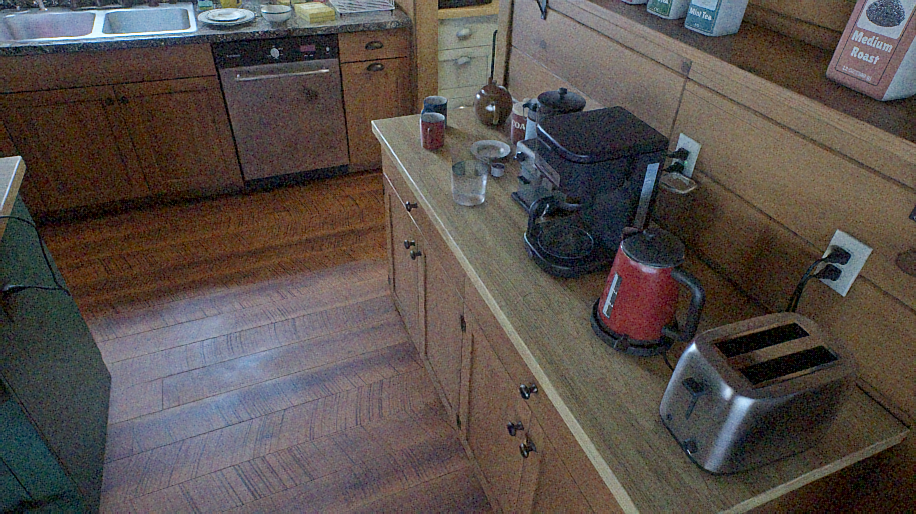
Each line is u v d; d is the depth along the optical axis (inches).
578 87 70.39
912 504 43.01
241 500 73.19
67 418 68.20
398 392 87.35
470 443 73.11
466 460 78.52
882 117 31.95
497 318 51.01
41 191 112.62
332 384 88.18
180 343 94.03
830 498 45.64
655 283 42.76
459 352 67.98
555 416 46.58
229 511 72.03
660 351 46.20
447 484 75.64
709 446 36.66
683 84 54.51
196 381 87.93
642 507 36.07
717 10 42.16
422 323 82.10
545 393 47.43
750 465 37.60
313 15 115.30
